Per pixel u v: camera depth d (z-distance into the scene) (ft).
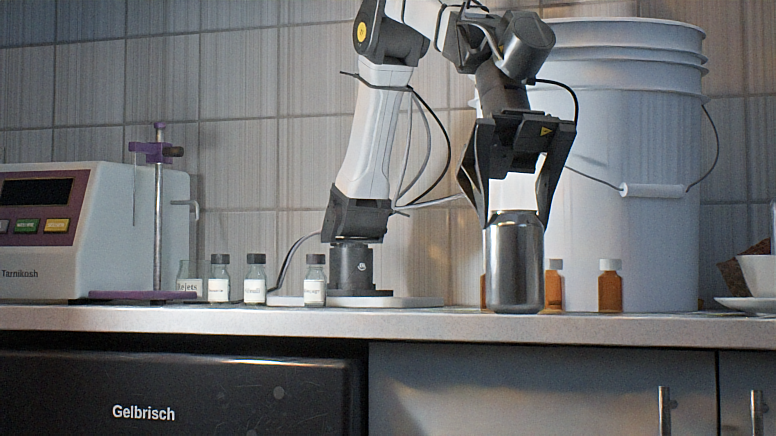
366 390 6.138
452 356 5.907
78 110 9.222
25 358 6.649
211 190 8.745
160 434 6.302
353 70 8.422
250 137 8.667
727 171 7.451
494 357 5.831
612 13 7.799
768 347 5.259
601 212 6.365
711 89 7.530
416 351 5.976
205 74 8.847
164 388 6.318
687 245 6.503
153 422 6.324
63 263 7.213
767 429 5.355
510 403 5.783
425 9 6.716
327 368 5.998
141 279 7.621
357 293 7.145
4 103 9.478
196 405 6.241
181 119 8.888
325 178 8.426
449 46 6.394
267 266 8.529
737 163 7.434
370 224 7.328
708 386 5.462
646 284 6.360
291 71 8.595
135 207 7.607
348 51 8.449
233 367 6.184
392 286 8.178
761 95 7.422
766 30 7.441
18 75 9.454
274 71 8.645
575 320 5.572
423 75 8.231
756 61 7.447
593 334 5.537
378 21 7.018
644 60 6.428
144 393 6.358
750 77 7.452
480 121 5.852
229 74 8.775
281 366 6.090
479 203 5.955
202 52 8.872
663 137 6.444
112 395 6.427
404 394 5.979
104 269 7.346
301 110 8.539
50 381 6.576
